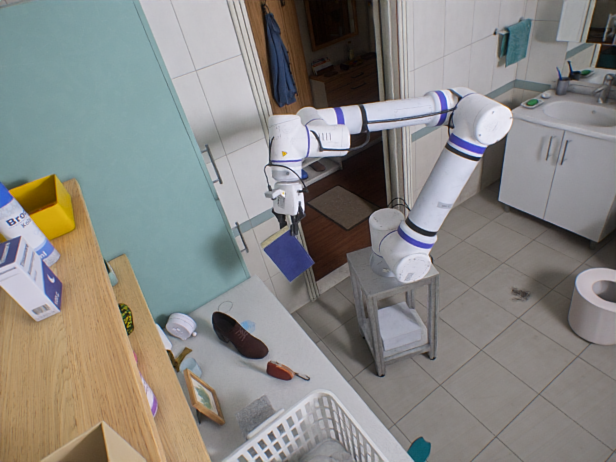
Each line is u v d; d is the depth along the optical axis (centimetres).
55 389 55.5
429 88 243.0
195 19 153.8
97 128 112.3
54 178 100.4
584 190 238.9
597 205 236.6
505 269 260.3
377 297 176.8
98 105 109.9
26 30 94.8
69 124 108.1
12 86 98.0
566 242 268.7
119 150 118.1
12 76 97.2
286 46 349.3
